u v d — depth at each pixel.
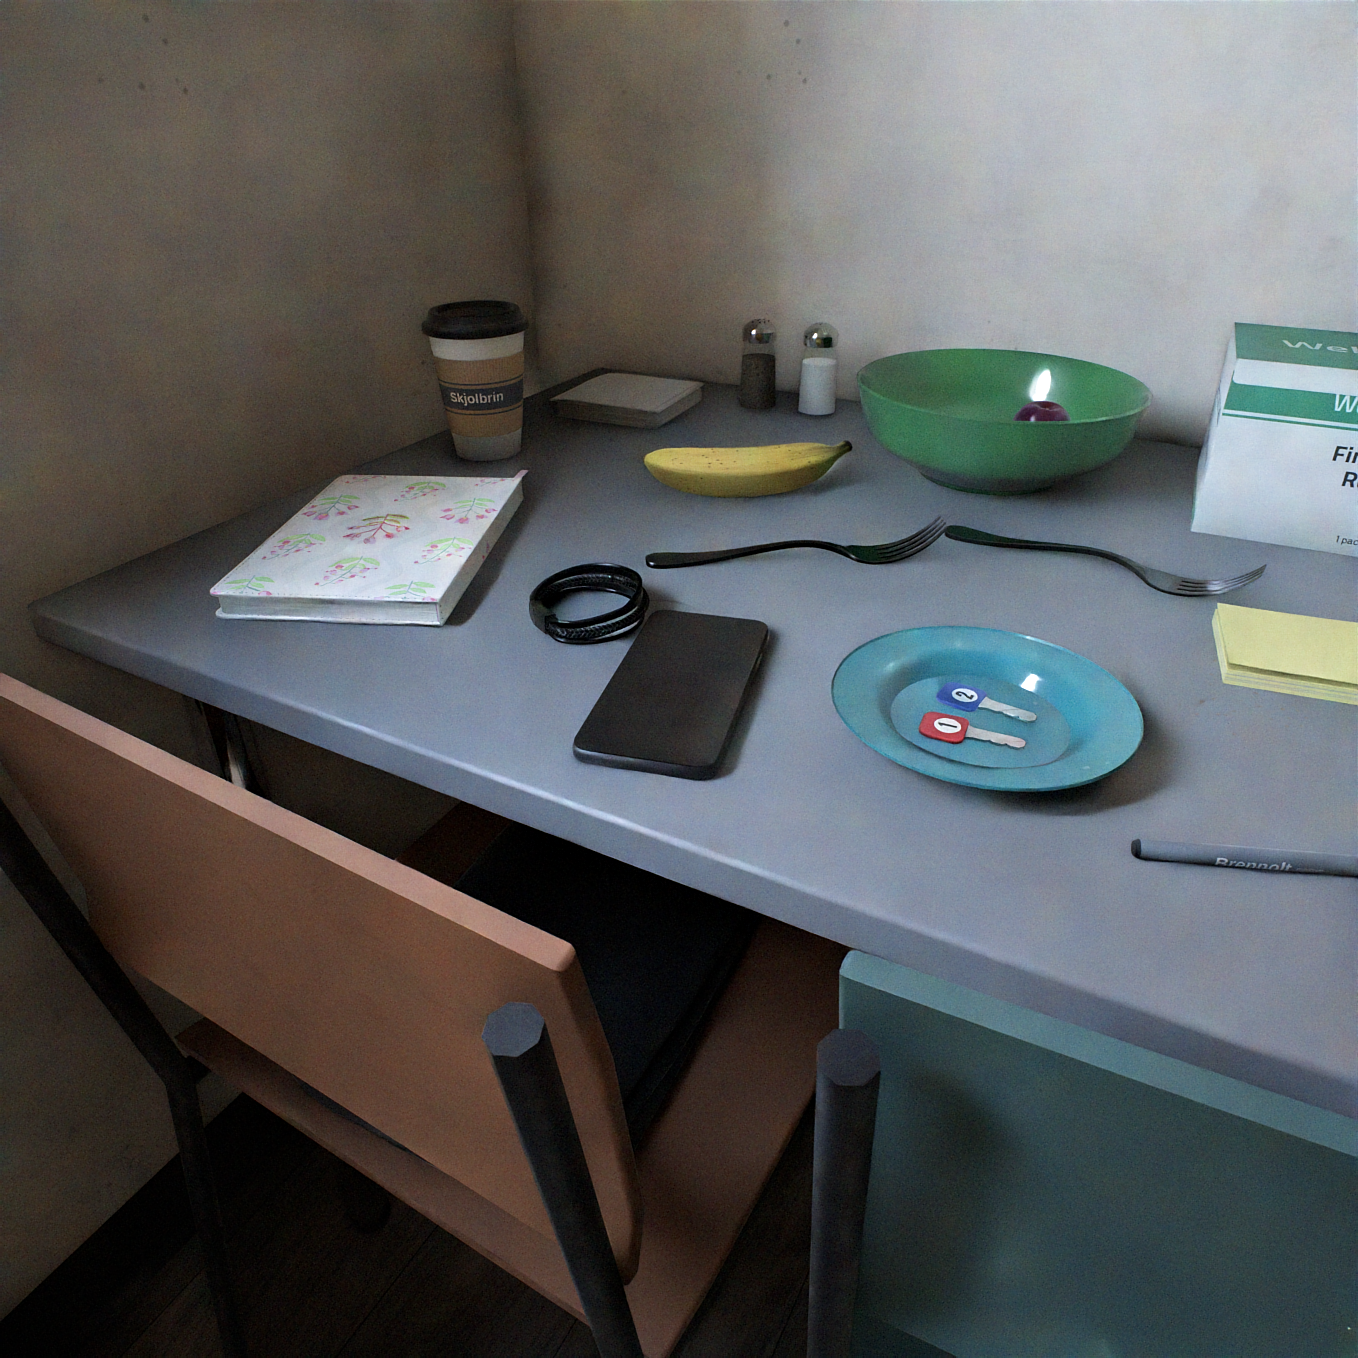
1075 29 0.787
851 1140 0.307
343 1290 0.964
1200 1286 0.320
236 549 0.702
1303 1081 0.326
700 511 0.754
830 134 0.916
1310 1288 0.294
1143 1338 0.356
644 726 0.486
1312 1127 0.250
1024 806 0.443
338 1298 0.957
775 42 0.902
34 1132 0.831
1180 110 0.778
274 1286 0.967
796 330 1.019
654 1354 0.514
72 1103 0.859
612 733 0.481
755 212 0.984
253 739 0.719
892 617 0.601
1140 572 0.637
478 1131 0.458
